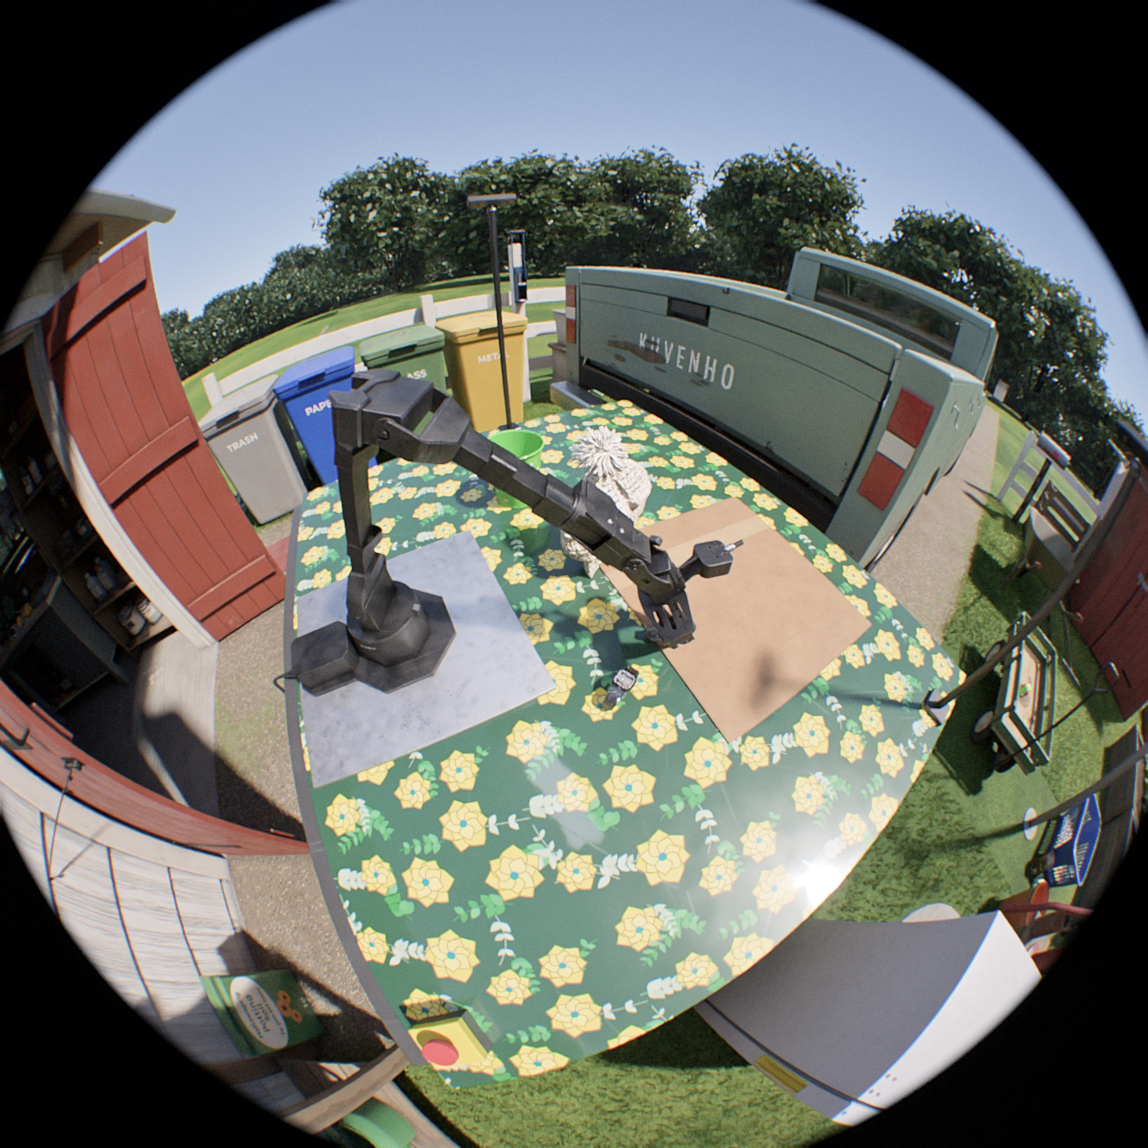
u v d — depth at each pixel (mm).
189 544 1120
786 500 1118
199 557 1187
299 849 769
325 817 386
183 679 1266
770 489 1162
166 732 1038
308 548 769
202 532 1157
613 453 579
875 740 451
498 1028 206
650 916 323
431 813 413
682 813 417
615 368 1626
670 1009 225
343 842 366
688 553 744
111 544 790
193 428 904
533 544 767
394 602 547
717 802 423
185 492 1008
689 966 268
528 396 3294
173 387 753
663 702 532
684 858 374
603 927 316
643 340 1376
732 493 903
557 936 308
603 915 327
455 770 458
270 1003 293
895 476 732
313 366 1703
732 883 342
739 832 390
